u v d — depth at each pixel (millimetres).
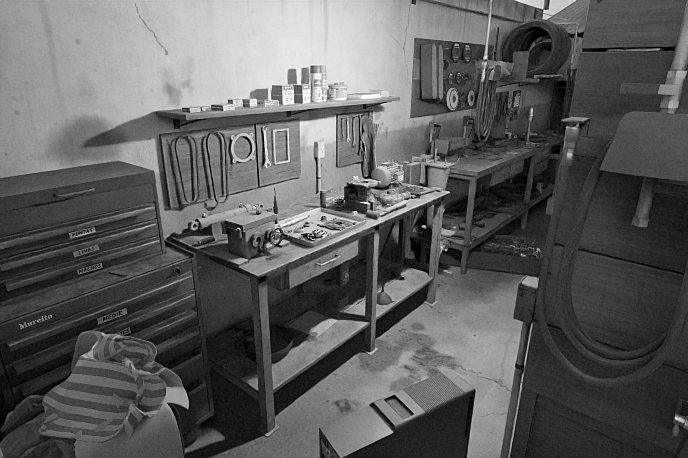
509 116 5350
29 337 1355
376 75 3216
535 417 1170
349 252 2285
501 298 3382
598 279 953
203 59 2139
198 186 2219
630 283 916
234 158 2383
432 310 3207
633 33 805
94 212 1561
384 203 2713
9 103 1594
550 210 5291
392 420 1557
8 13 1536
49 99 1686
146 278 1641
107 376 939
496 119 5051
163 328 1711
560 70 5531
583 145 845
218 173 2325
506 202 4850
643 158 719
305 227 2305
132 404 871
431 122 3942
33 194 1404
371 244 2481
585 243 951
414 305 3272
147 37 1914
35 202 1413
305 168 2858
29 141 1666
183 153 2144
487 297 3395
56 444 813
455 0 3841
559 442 1145
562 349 1045
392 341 2841
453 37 3957
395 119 3533
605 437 1064
